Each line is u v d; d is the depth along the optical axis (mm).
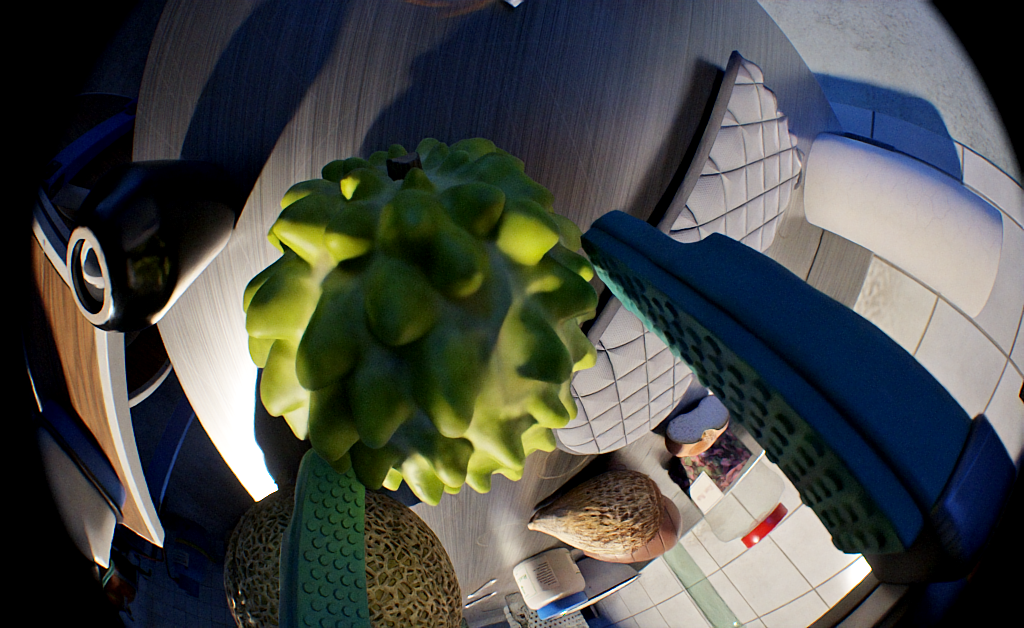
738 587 352
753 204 150
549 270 55
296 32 56
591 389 171
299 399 53
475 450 58
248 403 117
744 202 146
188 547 759
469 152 58
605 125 124
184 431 325
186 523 898
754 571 335
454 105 98
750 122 120
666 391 207
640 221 52
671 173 150
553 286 55
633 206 152
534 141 117
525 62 98
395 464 62
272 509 97
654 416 220
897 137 141
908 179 103
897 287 191
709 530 450
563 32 94
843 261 254
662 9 96
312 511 56
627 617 624
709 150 131
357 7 61
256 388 116
